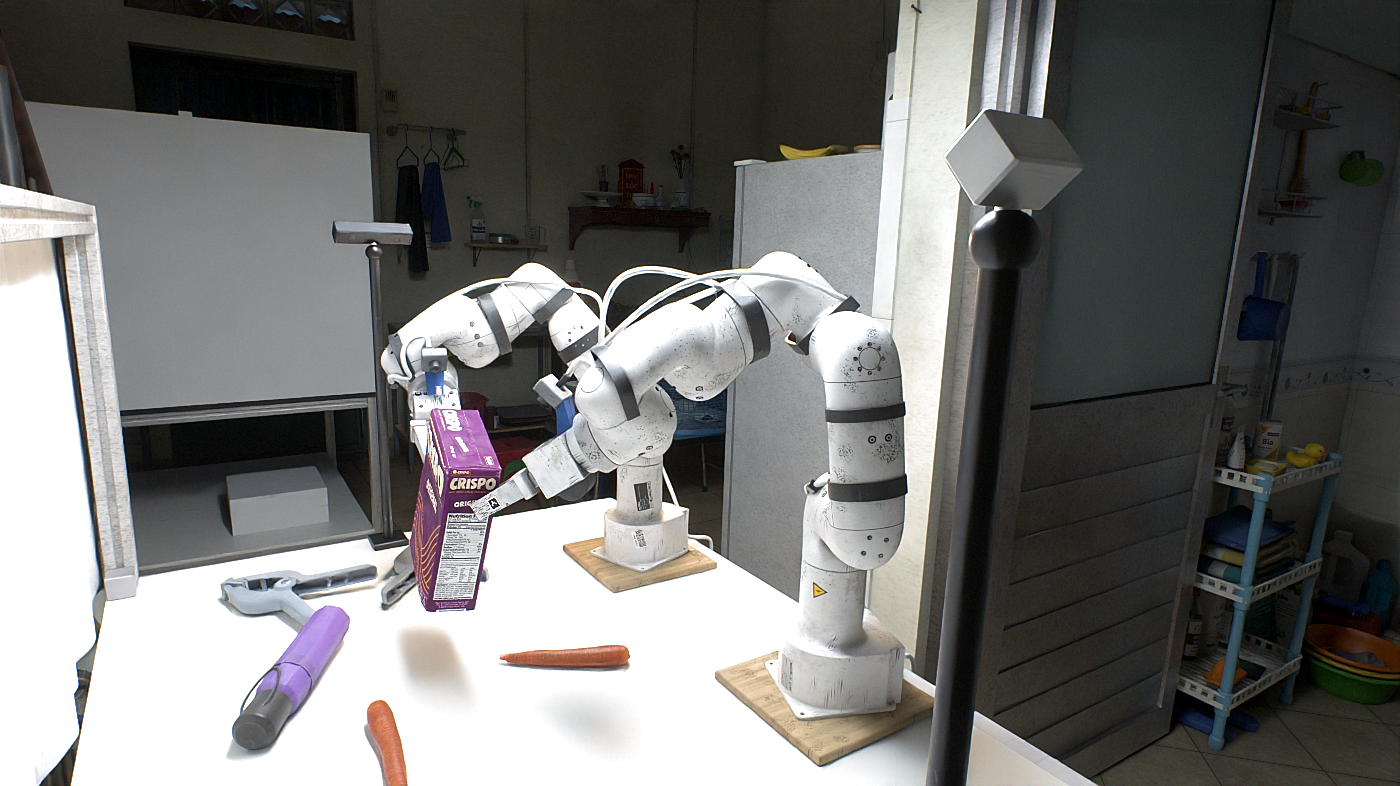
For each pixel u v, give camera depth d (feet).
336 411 15.518
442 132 14.253
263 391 8.735
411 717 3.023
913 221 5.143
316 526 9.764
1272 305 7.386
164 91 19.644
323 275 8.846
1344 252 8.677
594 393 2.707
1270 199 7.533
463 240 15.581
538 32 15.608
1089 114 5.019
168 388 8.246
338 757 2.780
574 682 3.296
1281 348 8.089
